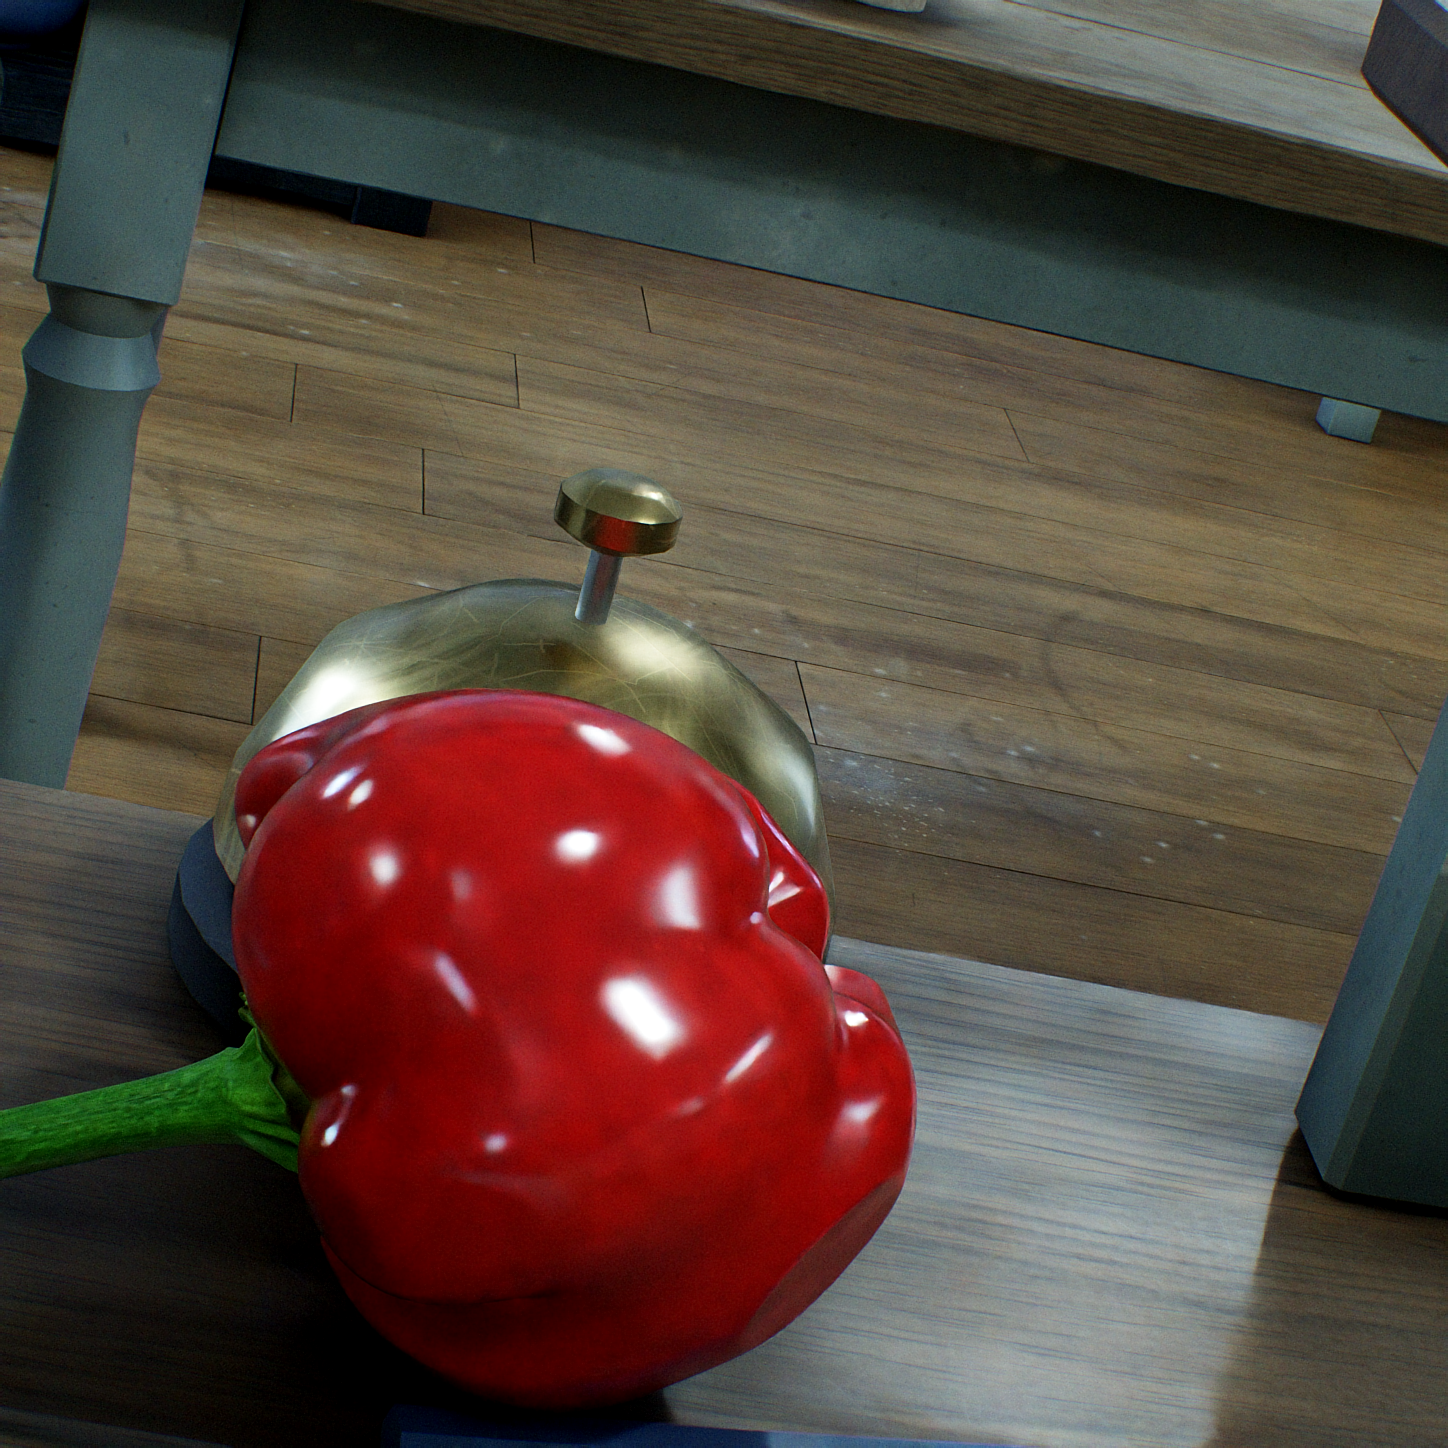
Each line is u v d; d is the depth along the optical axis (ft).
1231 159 5.768
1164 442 13.377
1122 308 6.120
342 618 9.864
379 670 1.411
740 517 11.425
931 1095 1.539
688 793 1.152
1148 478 12.905
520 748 1.126
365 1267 1.125
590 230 5.996
